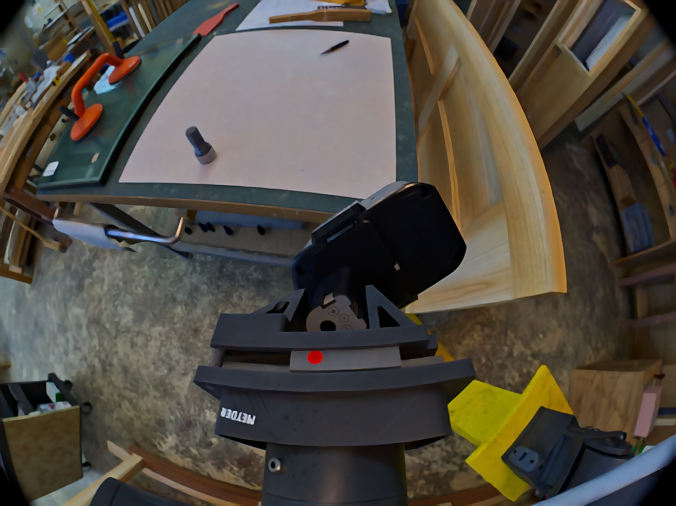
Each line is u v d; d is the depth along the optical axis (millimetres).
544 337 1101
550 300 1166
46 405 571
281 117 359
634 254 995
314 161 336
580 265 1246
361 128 357
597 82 649
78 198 328
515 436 212
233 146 340
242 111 362
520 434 211
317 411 70
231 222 975
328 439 62
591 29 830
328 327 129
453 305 608
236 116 358
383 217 155
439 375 71
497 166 453
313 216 332
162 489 746
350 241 153
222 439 908
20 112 495
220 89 380
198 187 321
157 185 320
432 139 922
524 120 377
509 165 409
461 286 582
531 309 1148
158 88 385
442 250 155
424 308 810
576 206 1392
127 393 916
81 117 305
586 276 1225
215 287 1121
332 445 60
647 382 419
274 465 59
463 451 919
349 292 122
